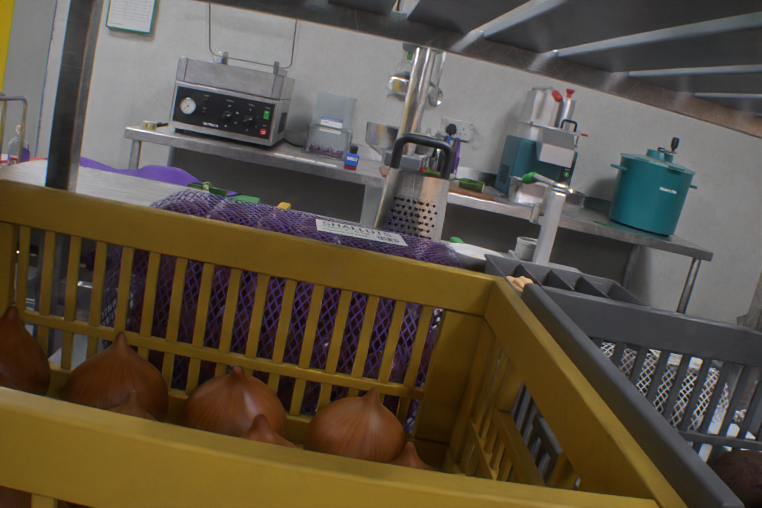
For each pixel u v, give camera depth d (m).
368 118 3.146
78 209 0.452
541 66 0.728
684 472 0.240
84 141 3.106
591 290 1.194
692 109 0.747
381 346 0.550
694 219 3.338
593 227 2.601
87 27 0.690
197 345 0.484
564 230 3.322
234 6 0.700
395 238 0.645
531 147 2.783
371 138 1.177
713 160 3.264
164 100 3.079
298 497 0.190
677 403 0.637
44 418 0.181
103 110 3.075
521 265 1.231
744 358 0.503
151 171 1.332
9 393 0.186
